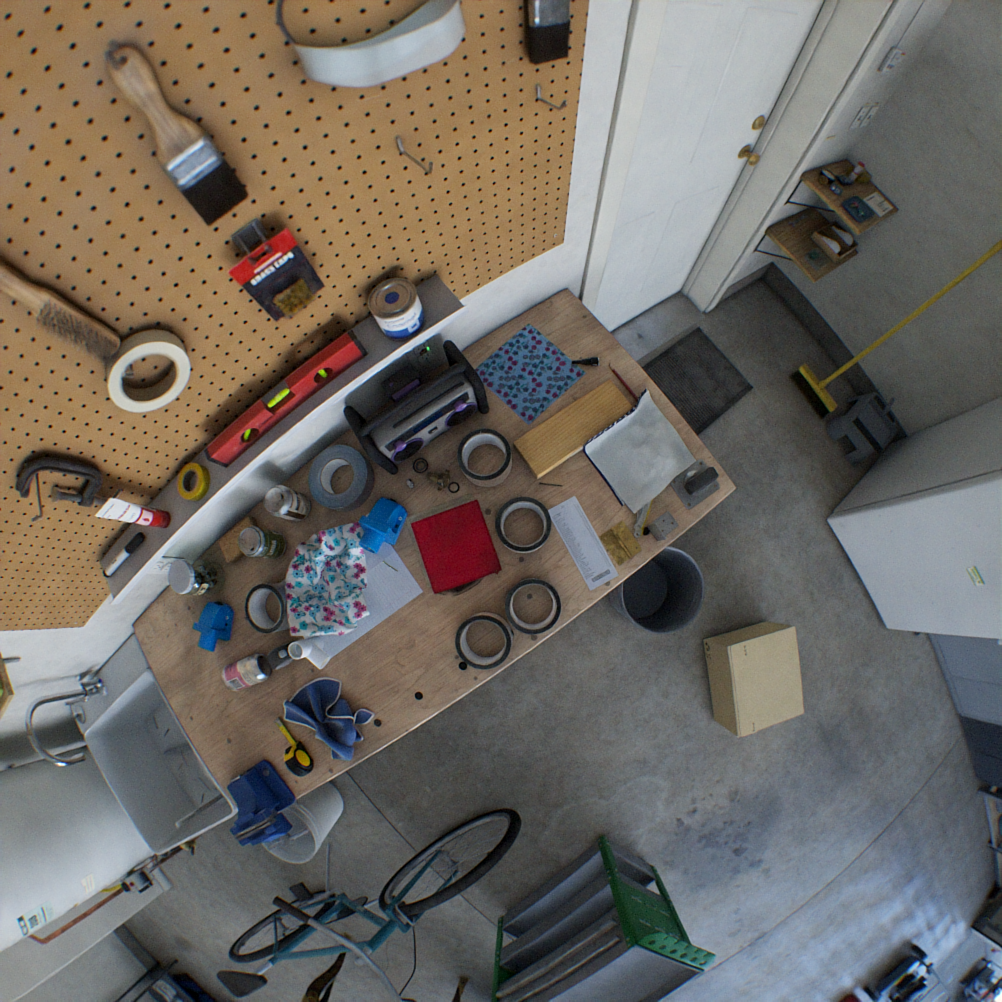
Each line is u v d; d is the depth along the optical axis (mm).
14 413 271
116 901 1057
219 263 377
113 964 976
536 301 1003
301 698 877
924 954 1185
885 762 1655
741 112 837
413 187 468
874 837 1581
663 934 886
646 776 1685
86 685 792
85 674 860
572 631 1779
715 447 1890
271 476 900
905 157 868
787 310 2006
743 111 835
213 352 482
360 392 876
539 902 1445
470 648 899
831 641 1762
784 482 1869
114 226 238
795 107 802
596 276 1026
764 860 1597
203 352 468
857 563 1733
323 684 879
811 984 1386
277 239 371
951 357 1263
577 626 1782
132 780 950
